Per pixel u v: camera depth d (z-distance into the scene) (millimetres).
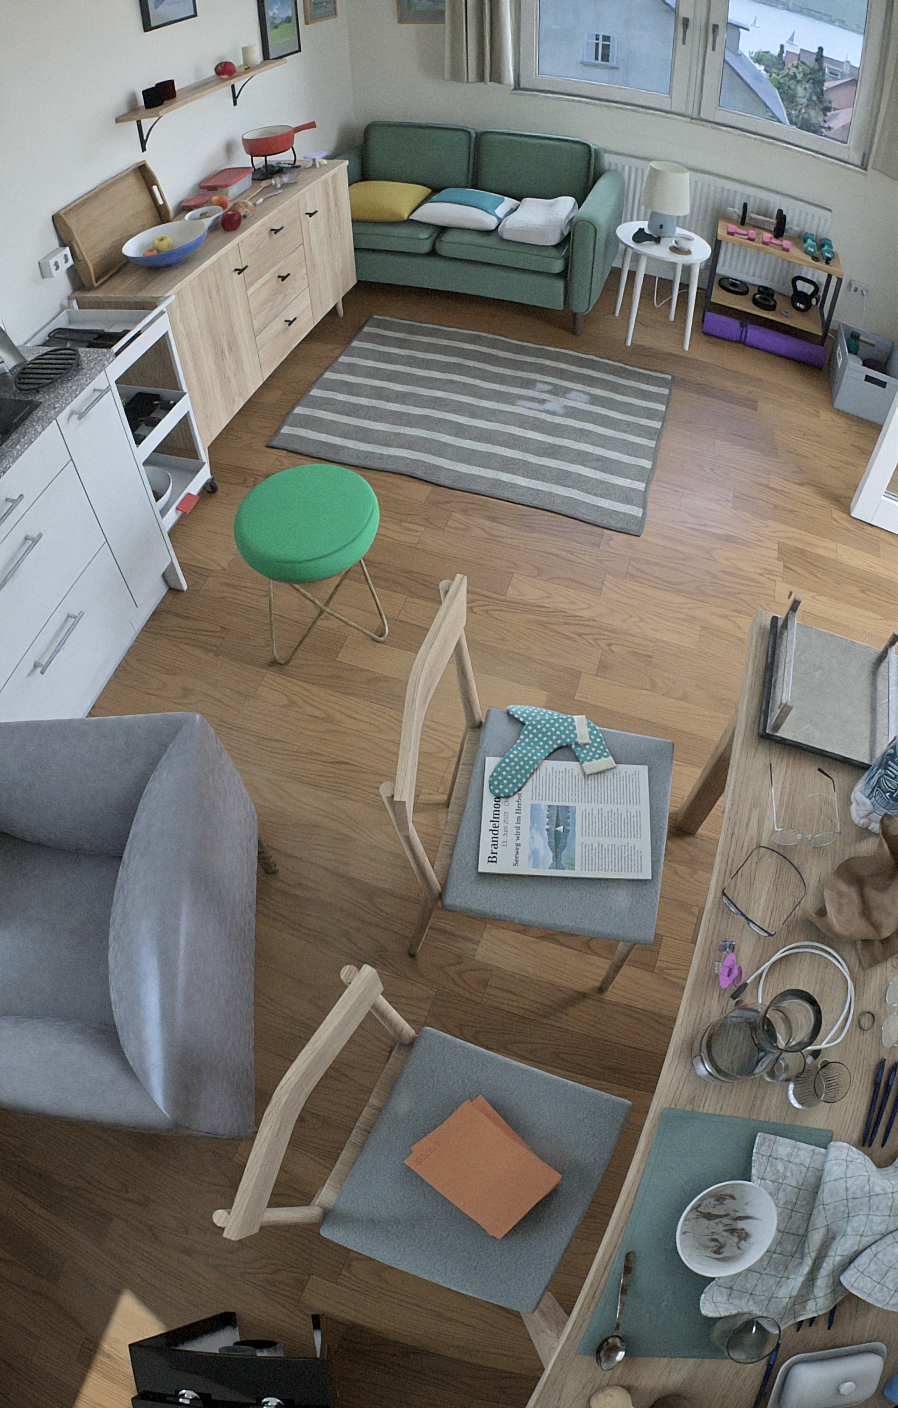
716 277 3288
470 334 3169
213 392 2465
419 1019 1666
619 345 3135
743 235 2861
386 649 2242
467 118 3152
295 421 2844
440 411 2850
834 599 2312
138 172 2112
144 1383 837
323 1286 1297
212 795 1272
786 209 2864
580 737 1524
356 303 3387
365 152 3182
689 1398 618
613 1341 688
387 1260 997
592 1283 748
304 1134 1513
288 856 1900
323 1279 1308
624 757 1509
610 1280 747
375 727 2101
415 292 3431
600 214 2691
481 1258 995
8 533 1553
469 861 1402
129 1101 923
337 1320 1246
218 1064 1098
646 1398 629
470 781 1503
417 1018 1668
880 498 2392
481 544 2460
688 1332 684
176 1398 807
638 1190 819
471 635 2261
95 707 2161
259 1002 1692
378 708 2133
